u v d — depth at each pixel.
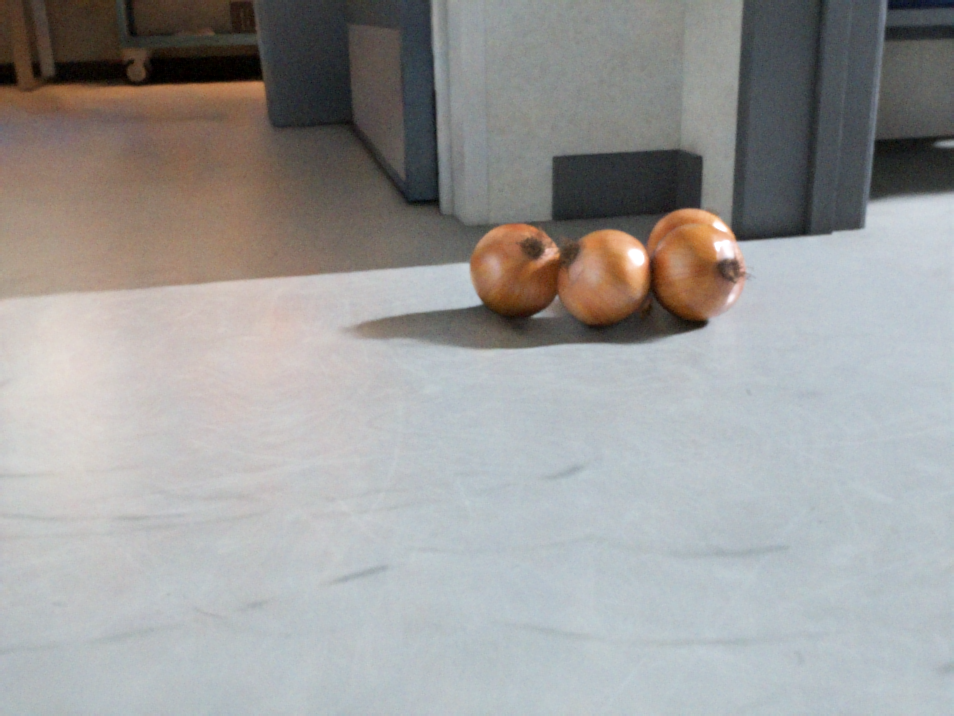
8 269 1.138
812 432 0.657
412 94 1.394
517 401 0.721
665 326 0.880
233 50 4.610
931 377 0.747
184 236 1.284
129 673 0.434
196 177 1.745
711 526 0.543
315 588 0.494
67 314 0.960
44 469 0.632
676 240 0.860
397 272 1.083
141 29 4.503
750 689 0.414
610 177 1.318
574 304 0.857
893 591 0.479
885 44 1.946
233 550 0.531
